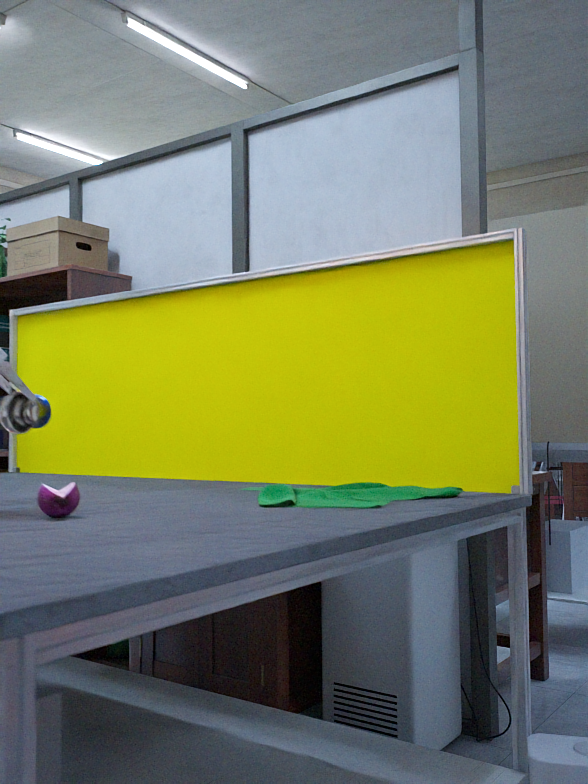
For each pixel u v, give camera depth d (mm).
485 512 1504
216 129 3126
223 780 1640
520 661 1676
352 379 1993
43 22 5091
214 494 1793
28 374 2792
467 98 2499
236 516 1350
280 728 1916
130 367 2480
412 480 1885
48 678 2321
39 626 692
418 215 2617
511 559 1694
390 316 1933
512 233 1741
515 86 6131
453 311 1835
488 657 2405
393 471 1916
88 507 1533
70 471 2639
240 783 1625
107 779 1651
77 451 2621
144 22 5064
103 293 3245
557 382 3225
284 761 1728
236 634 2376
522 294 1719
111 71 5796
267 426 2150
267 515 1360
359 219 2752
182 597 850
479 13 2516
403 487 1669
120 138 7135
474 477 1792
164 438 2382
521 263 1722
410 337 1899
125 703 2103
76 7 4914
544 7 4976
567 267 3215
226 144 3127
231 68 5766
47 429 2719
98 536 1122
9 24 5113
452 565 2387
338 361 2020
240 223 3038
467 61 2503
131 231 3437
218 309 2268
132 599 780
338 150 2812
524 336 1713
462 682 2479
